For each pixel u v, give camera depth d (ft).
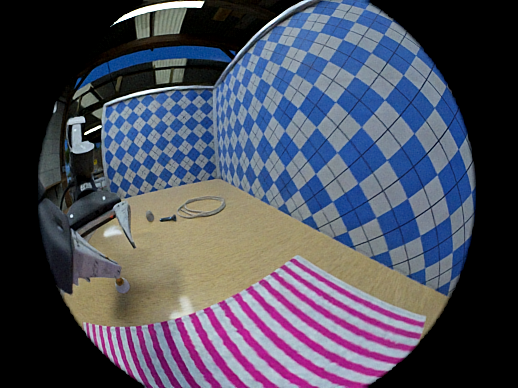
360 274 0.578
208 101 2.665
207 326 0.387
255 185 1.890
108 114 1.367
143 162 2.264
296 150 1.140
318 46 0.565
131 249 0.795
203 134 2.861
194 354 0.231
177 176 2.792
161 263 0.737
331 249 0.853
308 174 1.086
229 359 0.241
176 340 0.273
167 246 0.923
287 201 1.387
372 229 0.663
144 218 1.352
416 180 0.366
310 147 1.004
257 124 1.548
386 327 0.181
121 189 2.060
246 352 0.280
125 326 0.200
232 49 5.086
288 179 1.310
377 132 0.527
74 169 0.241
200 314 0.443
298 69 0.828
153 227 1.177
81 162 0.276
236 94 1.829
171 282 0.605
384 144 0.510
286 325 0.399
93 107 2.978
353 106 0.602
